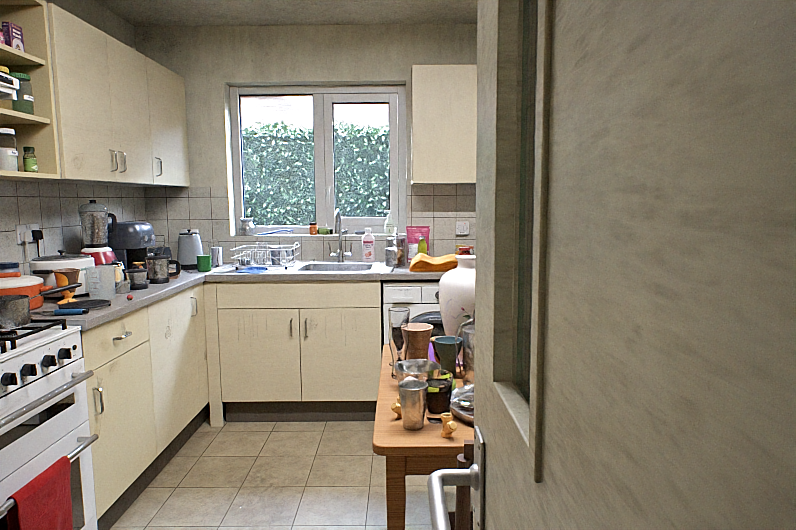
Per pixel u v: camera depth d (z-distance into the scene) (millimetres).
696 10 165
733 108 147
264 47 3469
